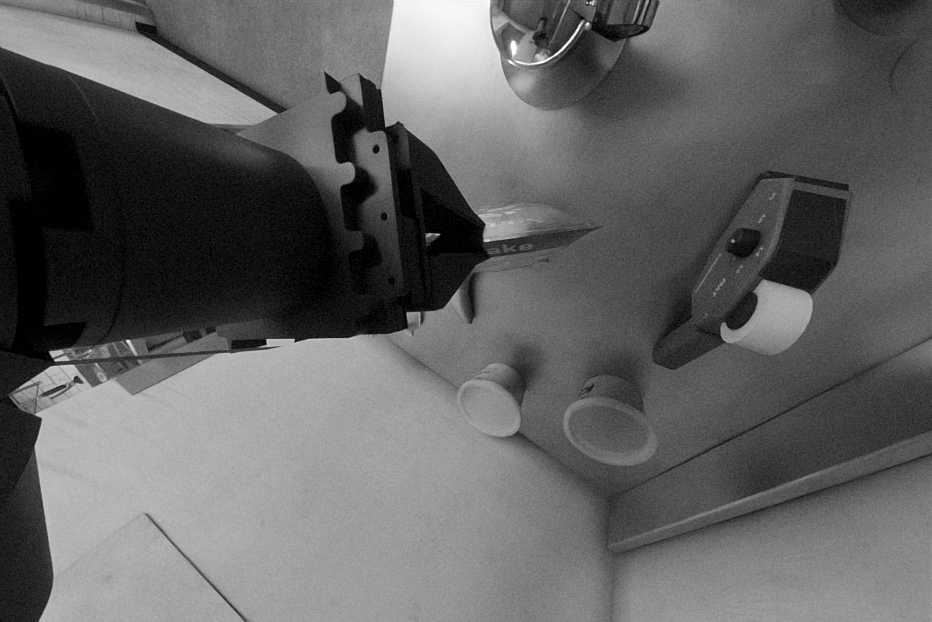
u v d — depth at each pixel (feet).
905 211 0.801
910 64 0.693
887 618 0.714
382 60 4.119
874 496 0.864
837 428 0.972
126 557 1.040
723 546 1.170
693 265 1.091
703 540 1.258
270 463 1.405
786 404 1.158
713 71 0.849
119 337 0.202
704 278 0.971
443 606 1.253
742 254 0.759
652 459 1.573
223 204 0.210
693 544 1.287
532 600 1.376
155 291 0.190
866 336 0.957
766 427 1.201
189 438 1.362
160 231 0.180
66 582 0.956
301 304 0.318
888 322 0.917
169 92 4.096
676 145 0.961
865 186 0.815
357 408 1.753
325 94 0.276
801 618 0.852
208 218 0.202
